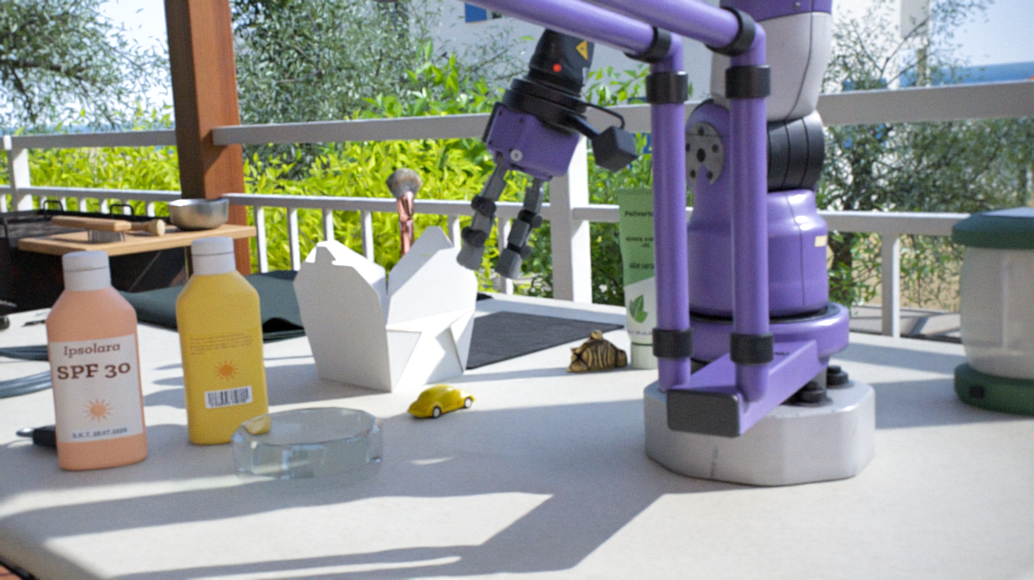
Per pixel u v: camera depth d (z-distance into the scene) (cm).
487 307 150.1
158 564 70.2
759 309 64.7
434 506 77.0
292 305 157.1
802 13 74.8
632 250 112.1
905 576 62.7
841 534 68.7
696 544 68.2
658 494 76.9
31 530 77.9
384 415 100.4
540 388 106.5
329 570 67.5
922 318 348.6
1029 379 90.2
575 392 104.3
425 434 93.9
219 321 93.2
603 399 101.4
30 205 325.4
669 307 67.2
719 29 59.4
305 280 113.0
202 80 239.2
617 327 130.5
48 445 95.9
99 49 795.5
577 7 57.6
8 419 107.6
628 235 112.2
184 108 242.6
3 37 790.8
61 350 88.5
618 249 300.9
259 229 235.4
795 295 78.2
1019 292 89.3
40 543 75.9
